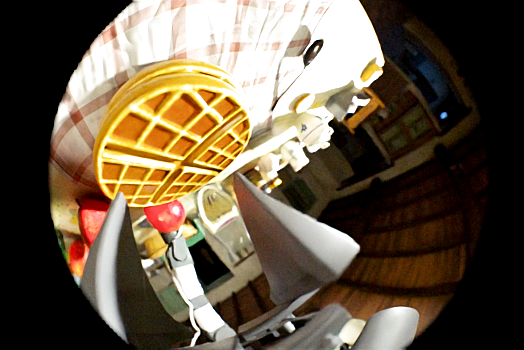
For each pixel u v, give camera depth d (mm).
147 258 317
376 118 1868
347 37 95
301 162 423
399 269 664
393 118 1692
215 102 76
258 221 64
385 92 1338
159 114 53
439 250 333
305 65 121
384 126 1938
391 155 1896
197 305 181
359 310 598
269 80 132
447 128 685
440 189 720
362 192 2904
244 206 75
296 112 247
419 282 322
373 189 2264
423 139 1186
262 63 102
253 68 103
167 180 116
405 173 1807
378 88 1398
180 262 233
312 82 185
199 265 6158
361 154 5544
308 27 72
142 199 100
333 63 153
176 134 76
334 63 154
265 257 68
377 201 2131
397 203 1544
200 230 748
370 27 69
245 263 2631
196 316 159
